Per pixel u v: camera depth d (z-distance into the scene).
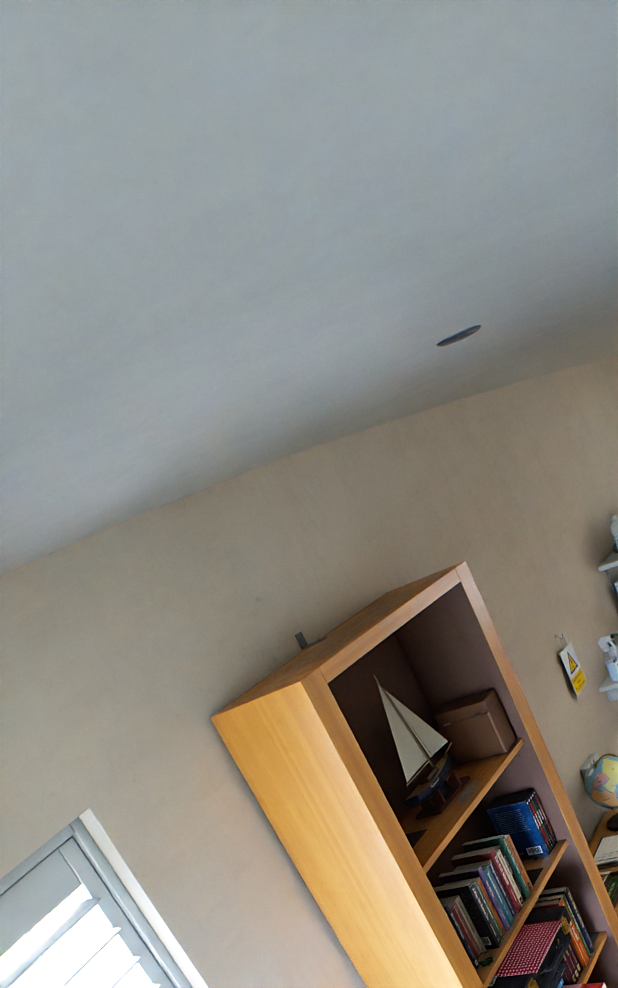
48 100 0.261
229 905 1.936
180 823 1.841
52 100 0.262
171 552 1.874
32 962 1.545
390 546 2.602
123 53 0.253
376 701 2.418
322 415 1.718
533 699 3.278
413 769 2.346
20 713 1.535
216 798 1.934
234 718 1.886
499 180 0.629
